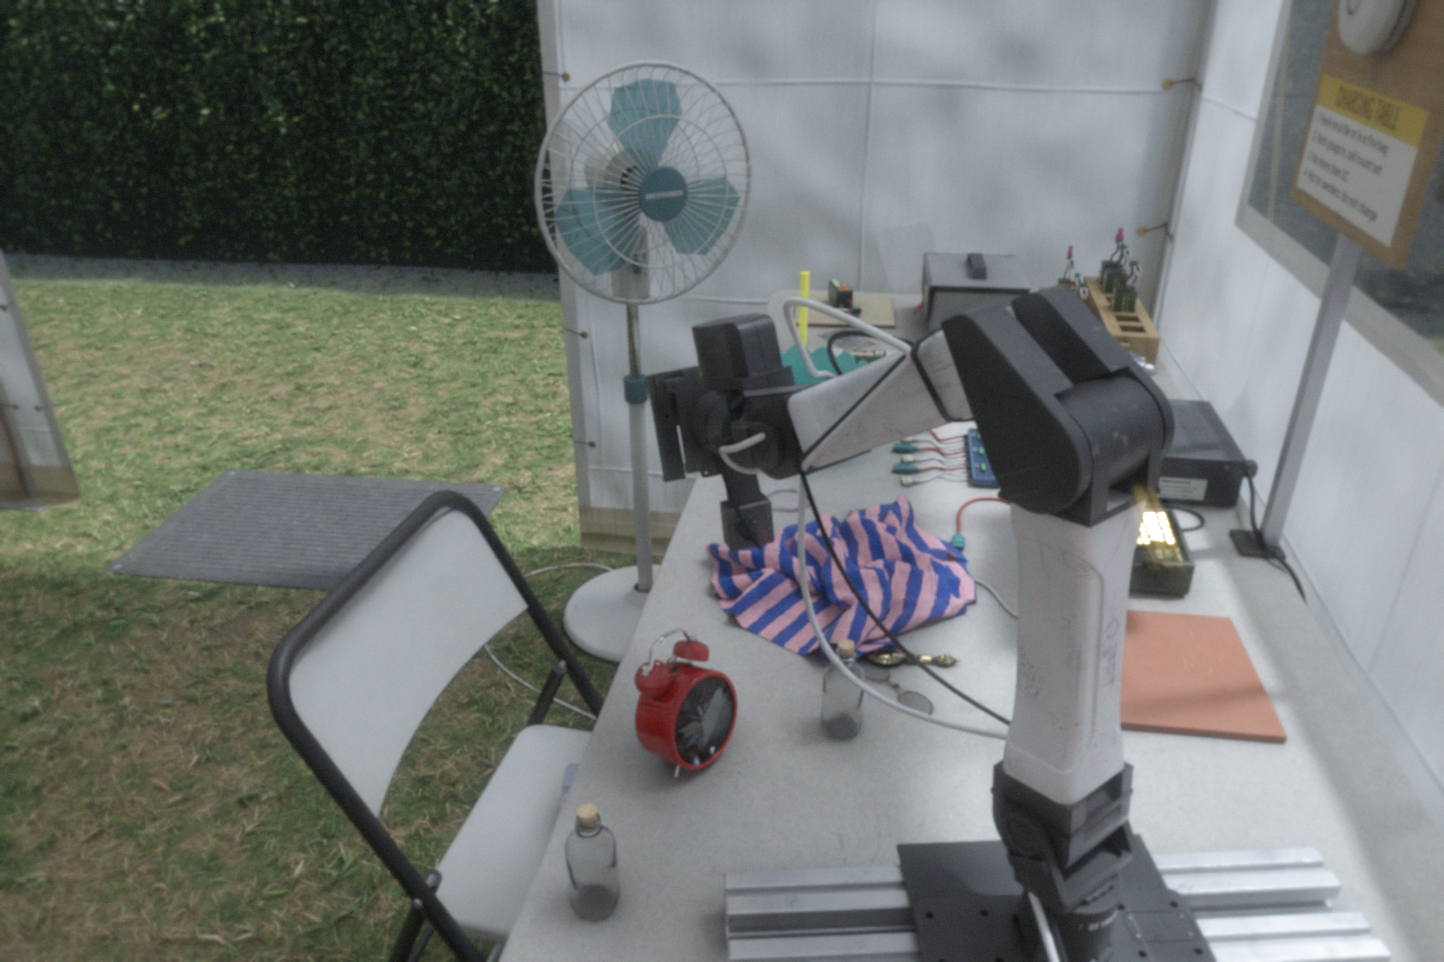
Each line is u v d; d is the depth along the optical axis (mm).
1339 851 862
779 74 2136
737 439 803
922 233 2234
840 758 968
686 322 2423
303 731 1002
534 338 4218
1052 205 2165
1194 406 1511
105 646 2373
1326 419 1316
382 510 2931
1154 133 2067
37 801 1939
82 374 3911
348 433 3409
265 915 1707
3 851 1830
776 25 2093
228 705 2185
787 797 925
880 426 692
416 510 1258
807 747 982
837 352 1904
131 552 2738
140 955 1639
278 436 3393
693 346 2447
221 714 2159
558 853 869
